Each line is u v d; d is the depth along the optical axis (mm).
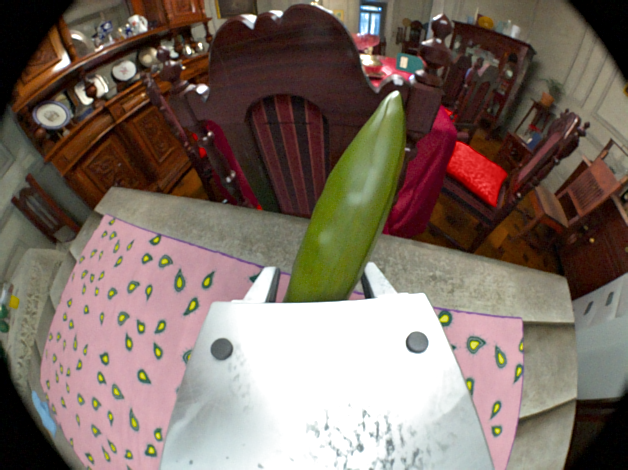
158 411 152
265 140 312
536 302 223
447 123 533
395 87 181
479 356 197
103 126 669
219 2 1208
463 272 273
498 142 2104
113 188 456
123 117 776
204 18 978
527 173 554
